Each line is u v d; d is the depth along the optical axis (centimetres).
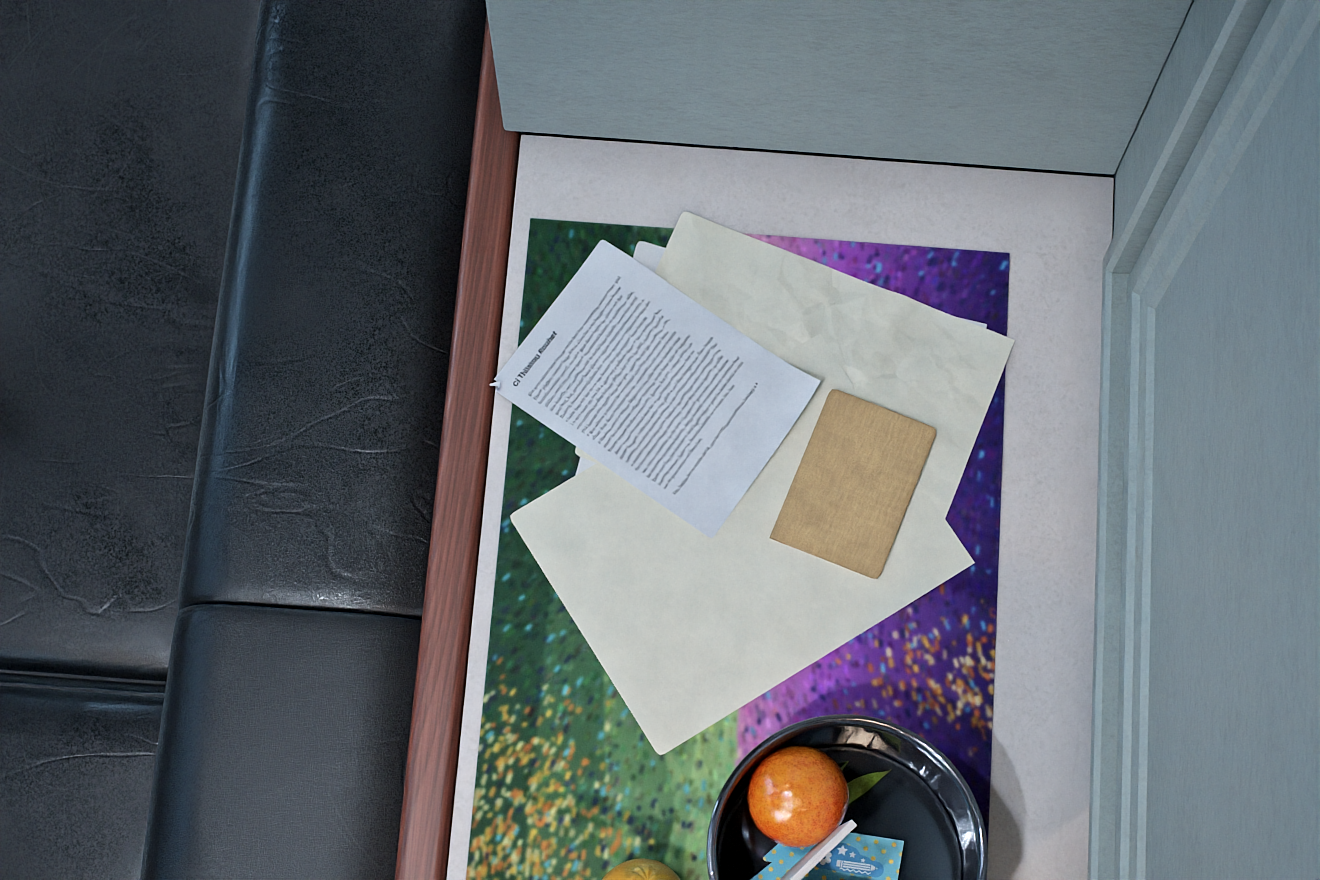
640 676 178.8
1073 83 176.0
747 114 185.1
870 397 185.3
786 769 168.0
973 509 183.0
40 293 230.6
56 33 238.2
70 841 216.0
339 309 191.8
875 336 186.5
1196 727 145.5
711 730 177.8
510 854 175.0
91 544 223.7
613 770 176.8
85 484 225.2
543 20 172.4
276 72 198.4
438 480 183.1
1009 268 188.8
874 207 190.1
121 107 236.4
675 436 183.9
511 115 188.3
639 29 172.7
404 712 183.5
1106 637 166.9
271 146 196.2
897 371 185.9
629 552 181.5
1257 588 132.2
